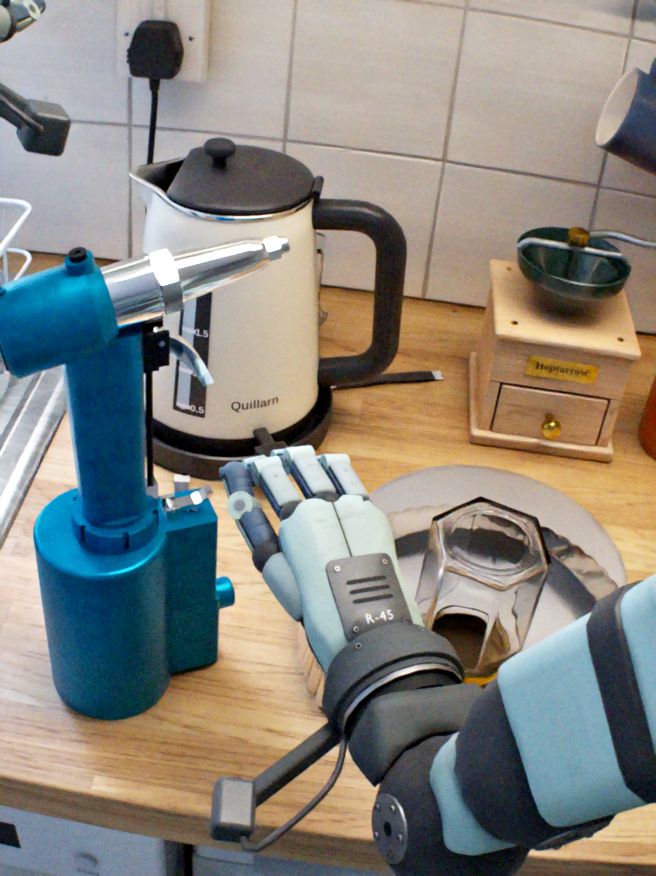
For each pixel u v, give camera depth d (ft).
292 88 3.096
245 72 3.082
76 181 3.379
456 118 3.083
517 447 2.884
